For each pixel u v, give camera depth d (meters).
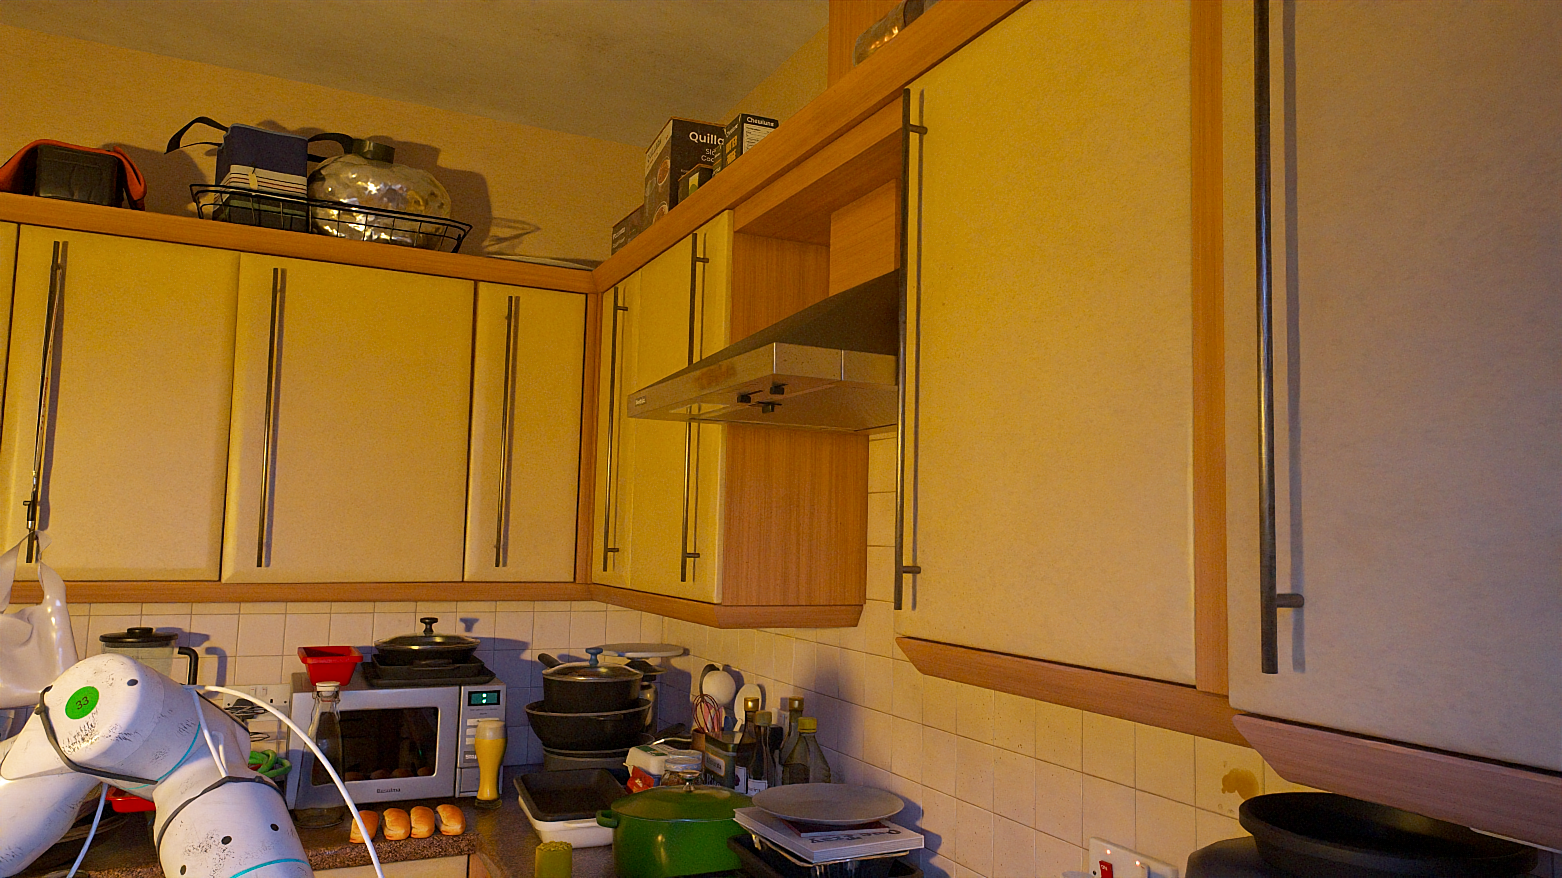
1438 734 0.654
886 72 1.441
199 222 2.317
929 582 1.292
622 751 2.442
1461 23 0.665
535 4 2.310
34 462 2.141
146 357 2.278
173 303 2.307
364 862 2.105
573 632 2.943
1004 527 1.168
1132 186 1.025
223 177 2.514
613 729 2.442
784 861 1.730
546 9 2.331
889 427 1.911
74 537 2.202
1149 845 1.370
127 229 2.276
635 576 2.304
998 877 1.637
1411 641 0.668
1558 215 0.608
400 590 2.477
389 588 2.464
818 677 2.194
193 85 2.641
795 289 2.024
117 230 2.271
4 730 2.312
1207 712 0.924
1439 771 0.657
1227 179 0.825
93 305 2.244
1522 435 0.618
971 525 1.223
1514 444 0.621
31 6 2.392
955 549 1.248
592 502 2.644
